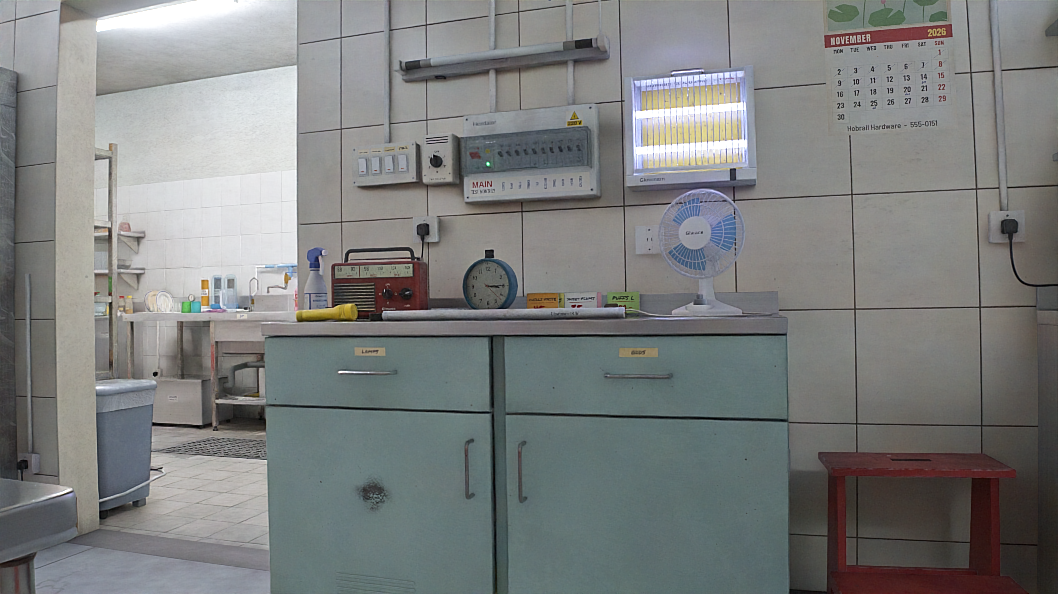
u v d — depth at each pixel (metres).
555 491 1.655
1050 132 1.749
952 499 1.808
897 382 1.850
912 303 1.842
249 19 4.802
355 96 2.318
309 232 2.362
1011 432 1.770
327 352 1.831
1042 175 1.754
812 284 1.914
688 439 1.570
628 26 2.063
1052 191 1.747
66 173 2.743
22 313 2.745
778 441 1.515
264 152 5.834
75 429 2.760
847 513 1.882
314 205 2.358
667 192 2.028
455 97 2.217
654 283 2.036
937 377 1.822
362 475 1.799
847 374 1.886
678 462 1.576
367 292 2.050
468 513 1.716
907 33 1.846
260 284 5.832
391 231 2.275
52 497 0.505
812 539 1.907
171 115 6.120
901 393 1.847
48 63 2.721
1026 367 1.761
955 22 1.814
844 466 1.639
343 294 2.062
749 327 1.526
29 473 2.682
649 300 2.023
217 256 5.960
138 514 3.064
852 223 1.888
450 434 1.731
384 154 2.239
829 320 1.901
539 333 1.659
